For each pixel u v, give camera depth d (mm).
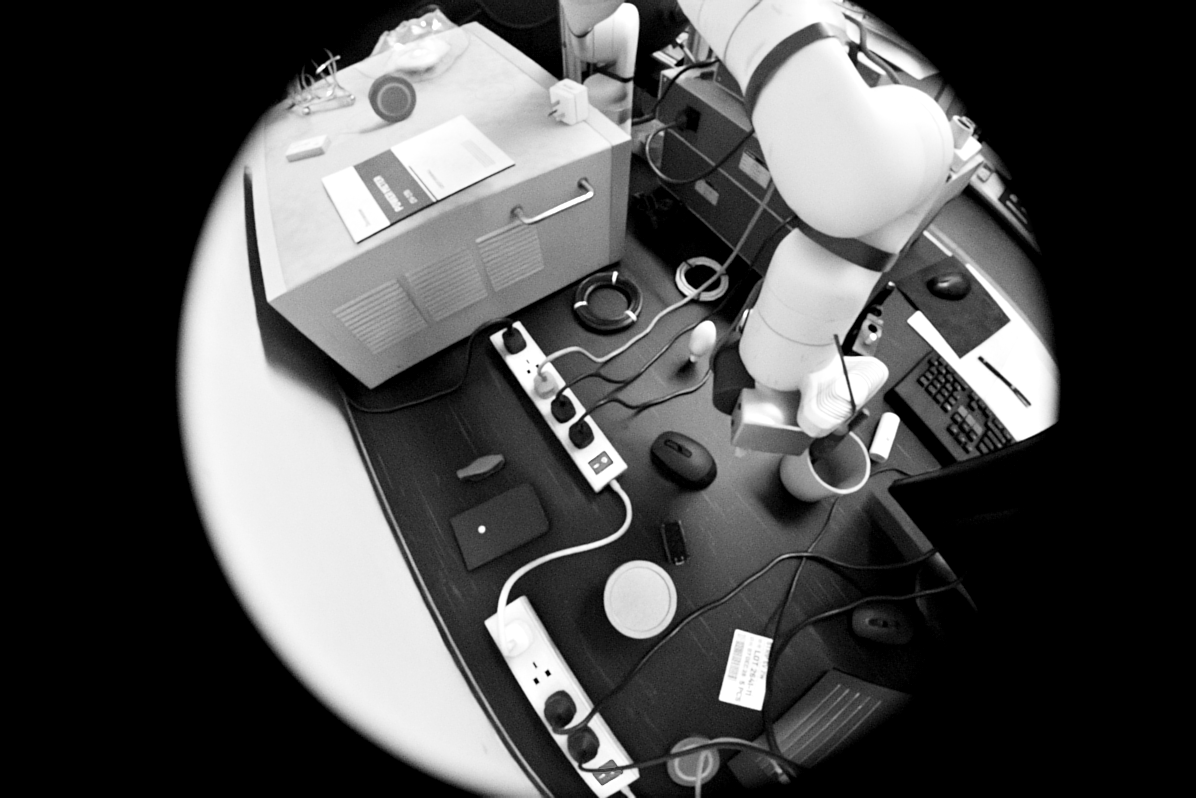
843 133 154
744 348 316
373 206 423
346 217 415
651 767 388
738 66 191
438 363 611
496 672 430
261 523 285
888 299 706
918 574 485
